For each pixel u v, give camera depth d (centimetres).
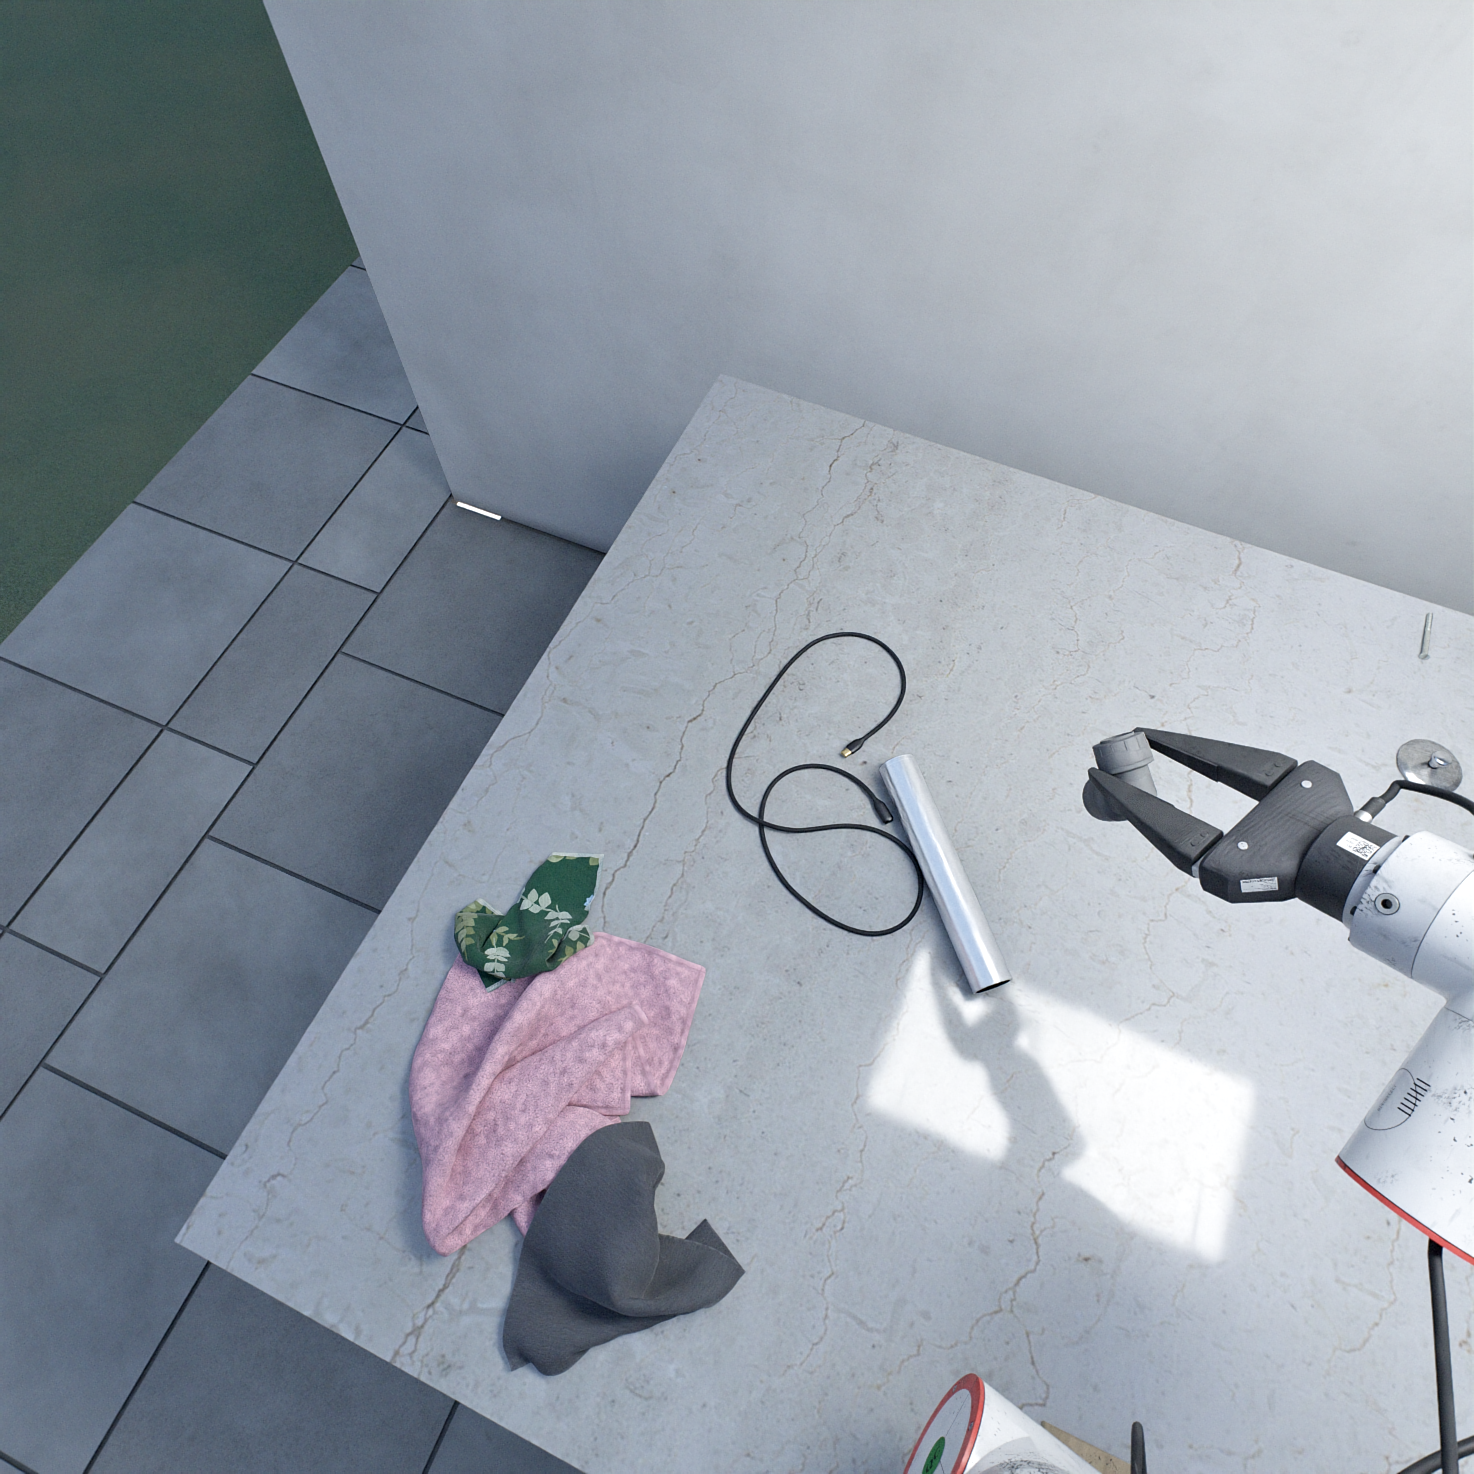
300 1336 141.9
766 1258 81.3
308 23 127.3
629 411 167.4
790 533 117.6
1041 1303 80.0
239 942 169.1
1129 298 114.5
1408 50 85.2
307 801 181.7
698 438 124.7
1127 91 96.5
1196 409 123.5
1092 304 117.0
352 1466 134.7
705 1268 78.6
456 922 92.8
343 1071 88.0
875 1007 91.1
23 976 166.0
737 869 97.4
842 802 101.0
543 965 87.5
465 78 124.9
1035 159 105.5
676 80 114.0
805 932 94.4
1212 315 112.3
